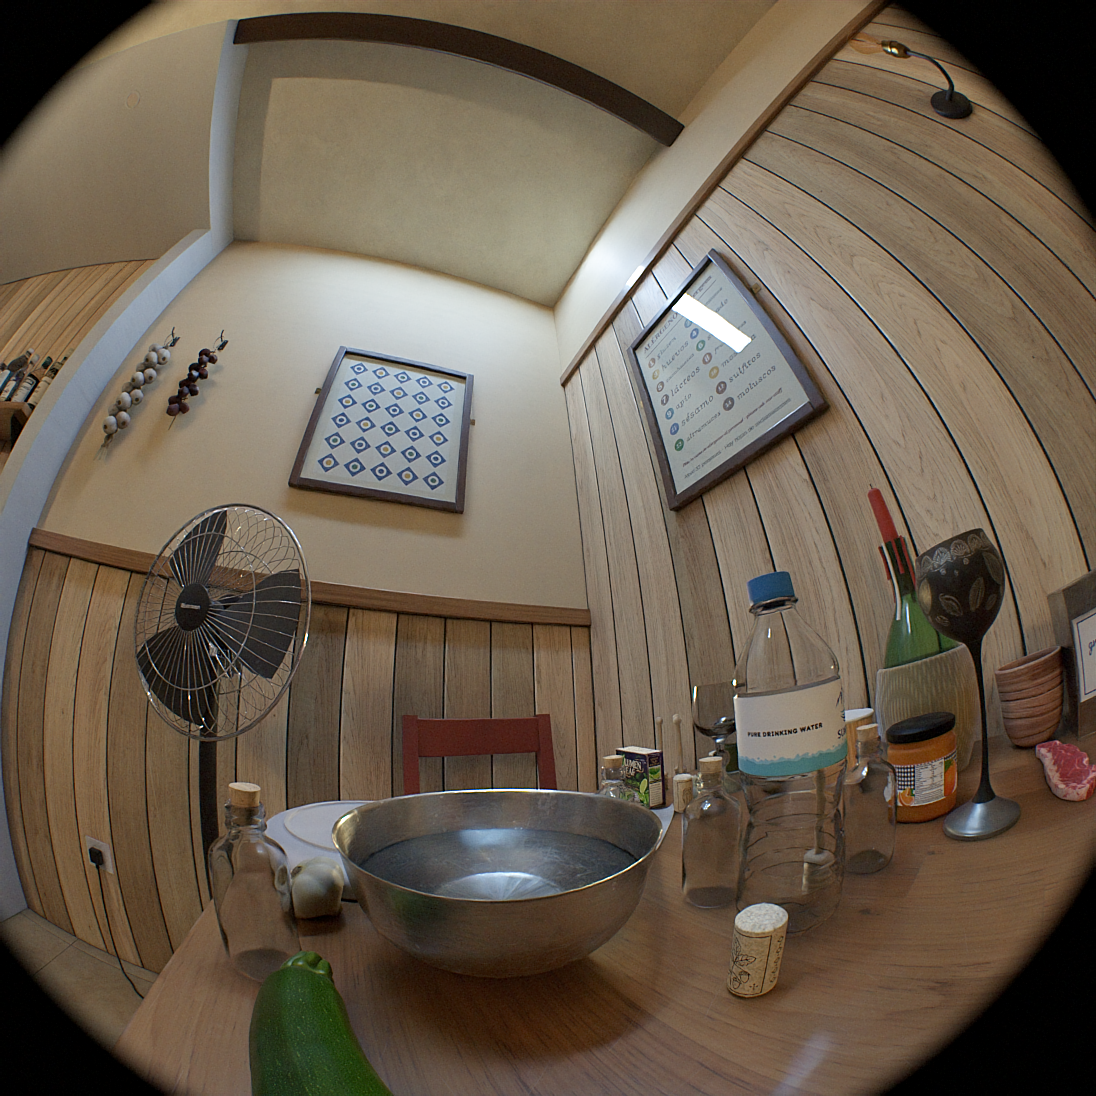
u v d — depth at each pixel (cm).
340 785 67.0
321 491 91.3
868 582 40.0
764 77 37.7
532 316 164.2
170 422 76.7
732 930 11.3
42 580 44.5
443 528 102.3
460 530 104.3
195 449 78.5
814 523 50.0
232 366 91.5
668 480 82.5
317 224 117.4
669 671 76.2
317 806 28.1
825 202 39.7
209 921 8.7
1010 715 12.5
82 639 48.2
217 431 83.1
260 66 37.7
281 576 52.9
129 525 63.4
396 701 80.0
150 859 36.9
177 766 51.2
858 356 41.3
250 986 5.6
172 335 80.9
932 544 31.0
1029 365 14.0
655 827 15.6
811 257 46.6
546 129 89.7
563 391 148.1
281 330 104.0
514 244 141.4
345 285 124.5
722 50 43.2
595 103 71.8
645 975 9.5
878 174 26.0
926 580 15.9
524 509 116.1
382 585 89.4
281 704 68.6
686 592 75.8
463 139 92.6
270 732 65.0
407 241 135.1
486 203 121.4
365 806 18.8
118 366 70.8
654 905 16.1
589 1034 6.1
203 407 83.1
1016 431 18.1
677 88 65.5
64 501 53.4
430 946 8.8
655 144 91.5
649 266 96.9
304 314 110.6
